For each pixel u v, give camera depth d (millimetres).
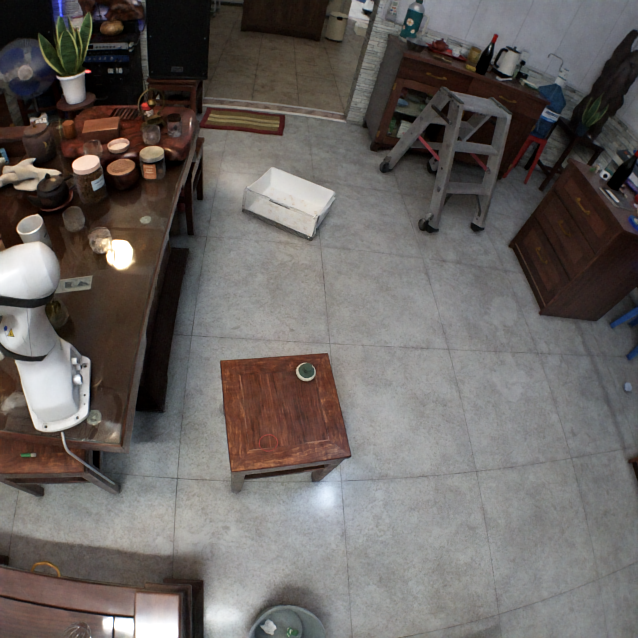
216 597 1066
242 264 1854
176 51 1974
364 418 1524
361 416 1527
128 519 1149
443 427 1559
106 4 1878
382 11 2137
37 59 1472
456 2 2045
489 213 2558
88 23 1442
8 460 829
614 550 1325
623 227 1451
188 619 742
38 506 1092
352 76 3613
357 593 1144
